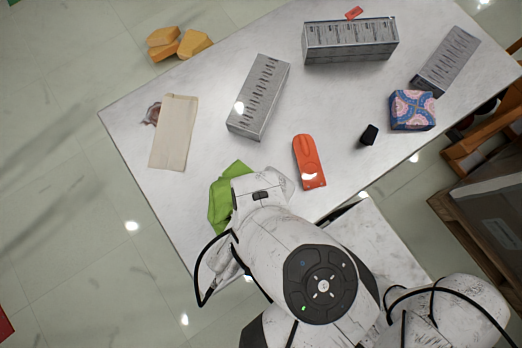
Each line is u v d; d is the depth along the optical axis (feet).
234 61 2.574
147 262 4.613
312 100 2.472
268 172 1.211
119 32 5.691
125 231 4.736
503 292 4.356
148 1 5.869
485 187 3.588
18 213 4.827
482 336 1.277
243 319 4.395
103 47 5.610
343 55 2.453
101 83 5.415
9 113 5.286
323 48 2.341
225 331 4.356
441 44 2.438
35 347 4.319
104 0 5.890
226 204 1.854
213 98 2.487
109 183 4.938
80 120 5.233
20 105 5.323
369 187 4.874
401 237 4.668
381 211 4.774
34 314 4.436
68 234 4.733
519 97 3.889
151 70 5.470
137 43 5.623
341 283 0.759
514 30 5.616
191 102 2.466
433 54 2.414
